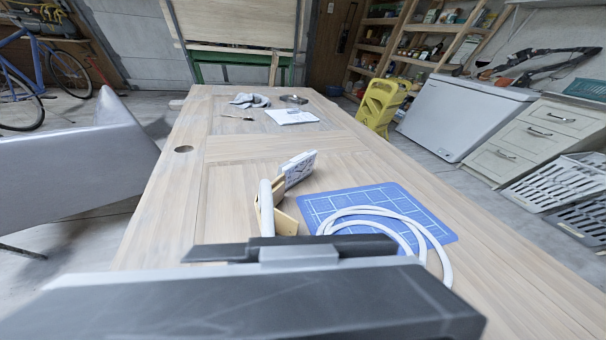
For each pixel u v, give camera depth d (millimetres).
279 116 807
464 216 428
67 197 700
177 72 2814
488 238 383
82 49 2389
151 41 2458
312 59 3184
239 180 471
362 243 62
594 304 296
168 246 310
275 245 58
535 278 323
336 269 53
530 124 1314
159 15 2283
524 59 1462
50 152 584
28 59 2398
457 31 1747
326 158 593
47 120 1882
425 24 2008
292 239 62
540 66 1585
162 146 1691
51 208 695
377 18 2550
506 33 1739
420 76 2463
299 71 3252
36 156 571
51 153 587
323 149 620
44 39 2049
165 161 492
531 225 1309
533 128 1304
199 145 571
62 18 2030
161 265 285
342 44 3091
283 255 53
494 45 1831
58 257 867
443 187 510
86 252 896
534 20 1571
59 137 576
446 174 1742
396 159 610
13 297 736
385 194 475
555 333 267
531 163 1344
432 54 2159
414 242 367
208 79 2998
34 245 901
